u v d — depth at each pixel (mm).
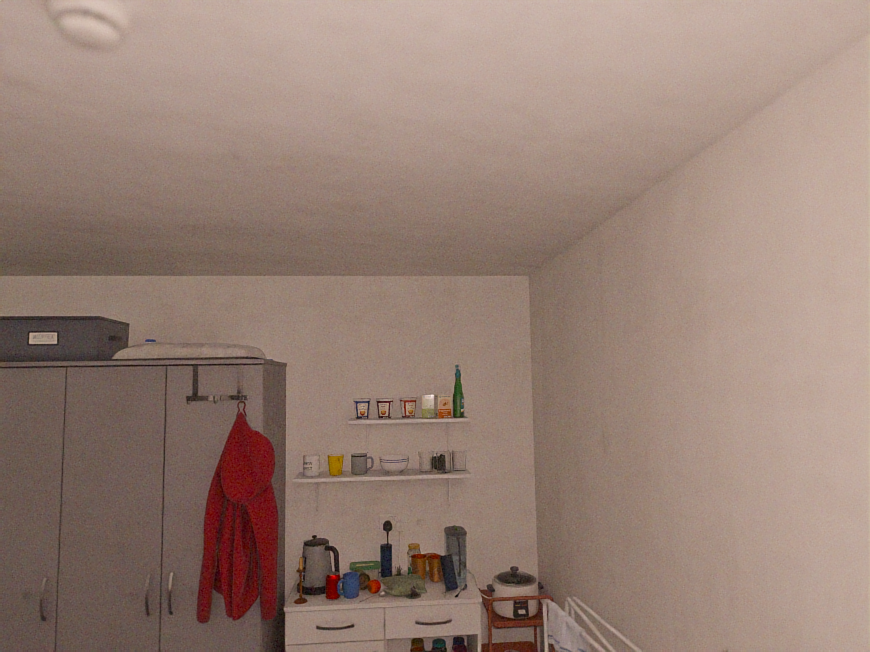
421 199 1771
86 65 998
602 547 2099
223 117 1202
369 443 2975
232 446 2238
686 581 1516
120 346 2658
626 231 1871
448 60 1000
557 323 2618
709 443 1404
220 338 2961
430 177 1579
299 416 2960
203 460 2339
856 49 961
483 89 1102
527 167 1515
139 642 2258
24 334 2402
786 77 1075
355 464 2819
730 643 1325
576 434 2372
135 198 1718
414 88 1095
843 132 989
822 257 1038
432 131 1286
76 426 2310
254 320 2984
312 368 2987
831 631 1025
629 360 1856
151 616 2270
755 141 1222
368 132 1286
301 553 2901
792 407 1118
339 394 2987
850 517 981
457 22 894
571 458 2438
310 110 1177
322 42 941
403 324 3048
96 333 2437
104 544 2279
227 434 2356
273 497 2292
